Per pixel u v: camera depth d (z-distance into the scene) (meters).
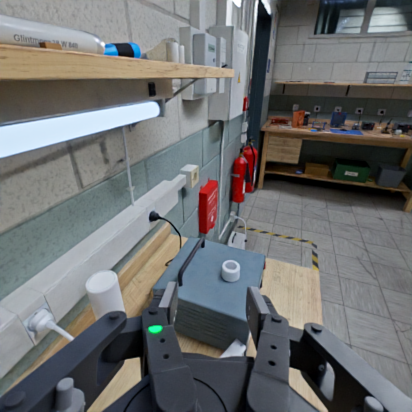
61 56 0.175
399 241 2.379
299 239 2.392
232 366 0.089
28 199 0.426
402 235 2.470
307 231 2.517
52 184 0.465
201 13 0.853
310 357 0.111
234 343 0.506
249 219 2.717
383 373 1.318
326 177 3.313
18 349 0.399
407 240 2.395
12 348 0.389
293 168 3.625
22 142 0.231
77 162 0.511
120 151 0.634
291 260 2.118
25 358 0.476
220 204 1.713
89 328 0.105
